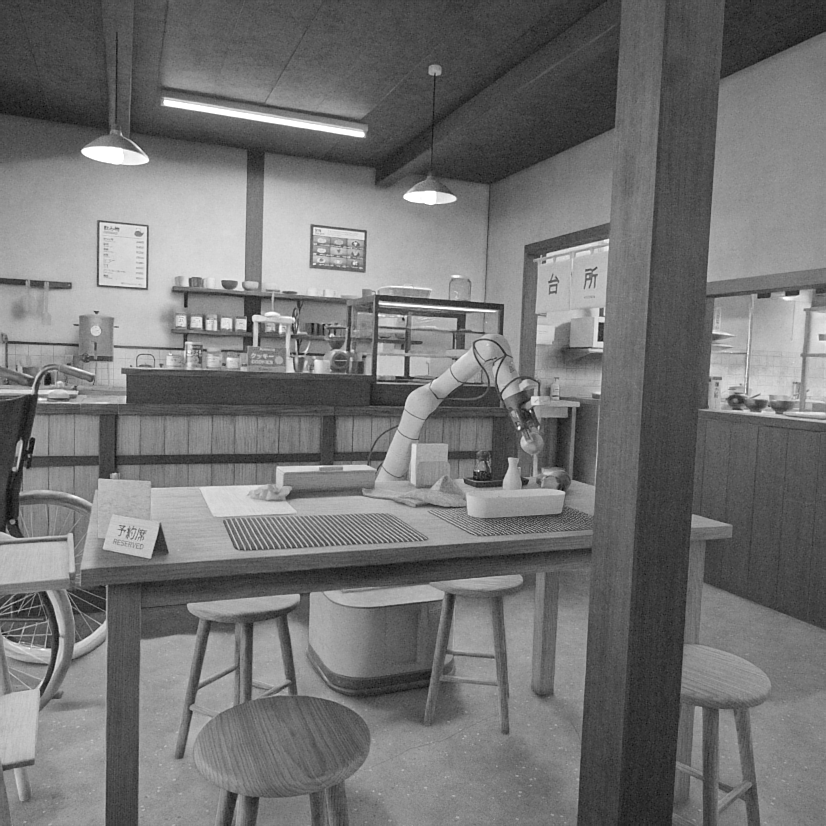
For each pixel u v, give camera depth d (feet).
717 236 12.066
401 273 18.800
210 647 8.777
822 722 7.440
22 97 14.144
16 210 15.398
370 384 11.256
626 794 4.208
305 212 17.733
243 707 4.344
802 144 10.571
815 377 24.772
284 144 16.578
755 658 9.064
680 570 4.233
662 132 3.945
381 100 13.580
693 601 5.849
